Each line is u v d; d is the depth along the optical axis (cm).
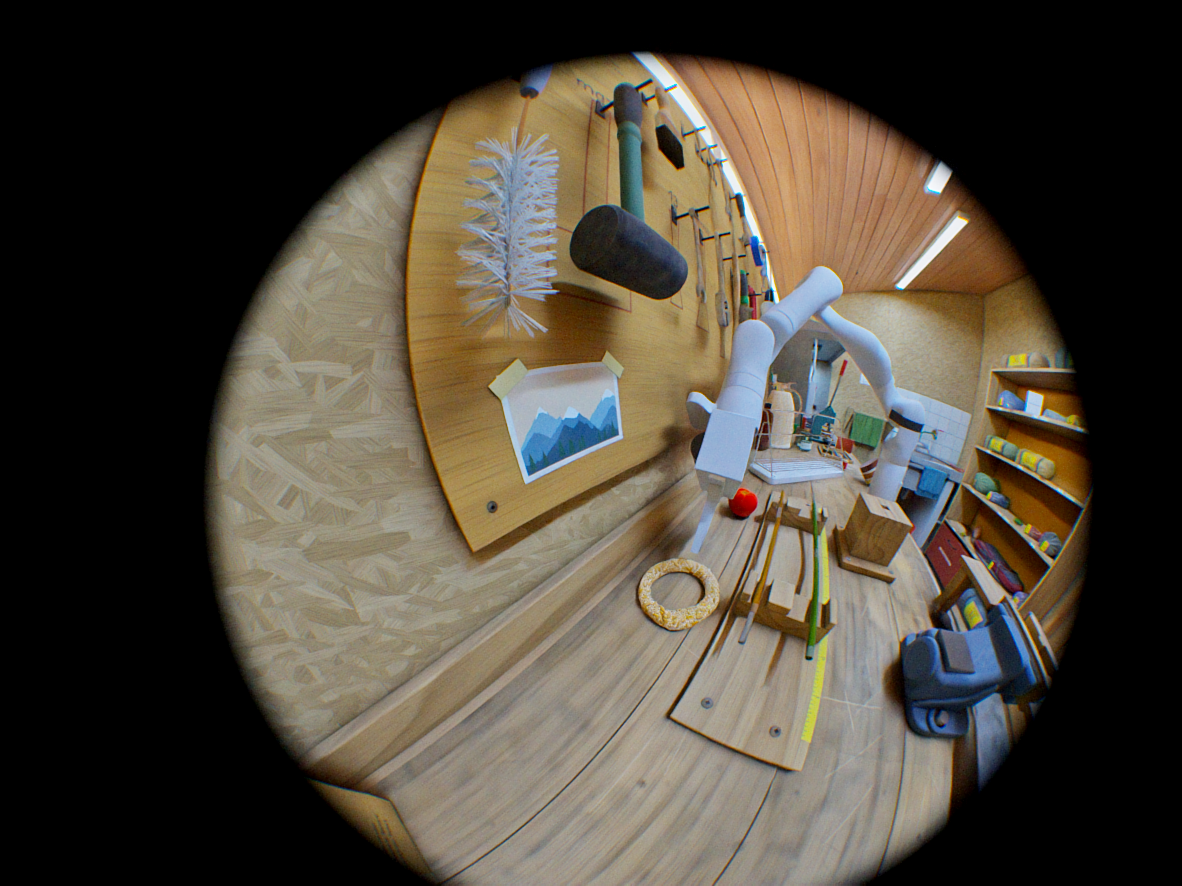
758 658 19.6
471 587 16.2
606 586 31.5
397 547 10.3
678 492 44.4
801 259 88.0
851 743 9.0
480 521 14.6
